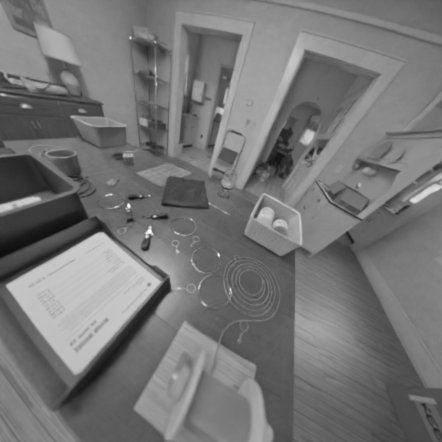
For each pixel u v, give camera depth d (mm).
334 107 2271
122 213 480
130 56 1758
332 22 1075
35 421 416
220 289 387
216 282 400
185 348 240
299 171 2790
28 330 201
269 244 553
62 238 309
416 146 952
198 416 127
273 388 247
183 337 253
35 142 651
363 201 1113
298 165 3079
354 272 1808
